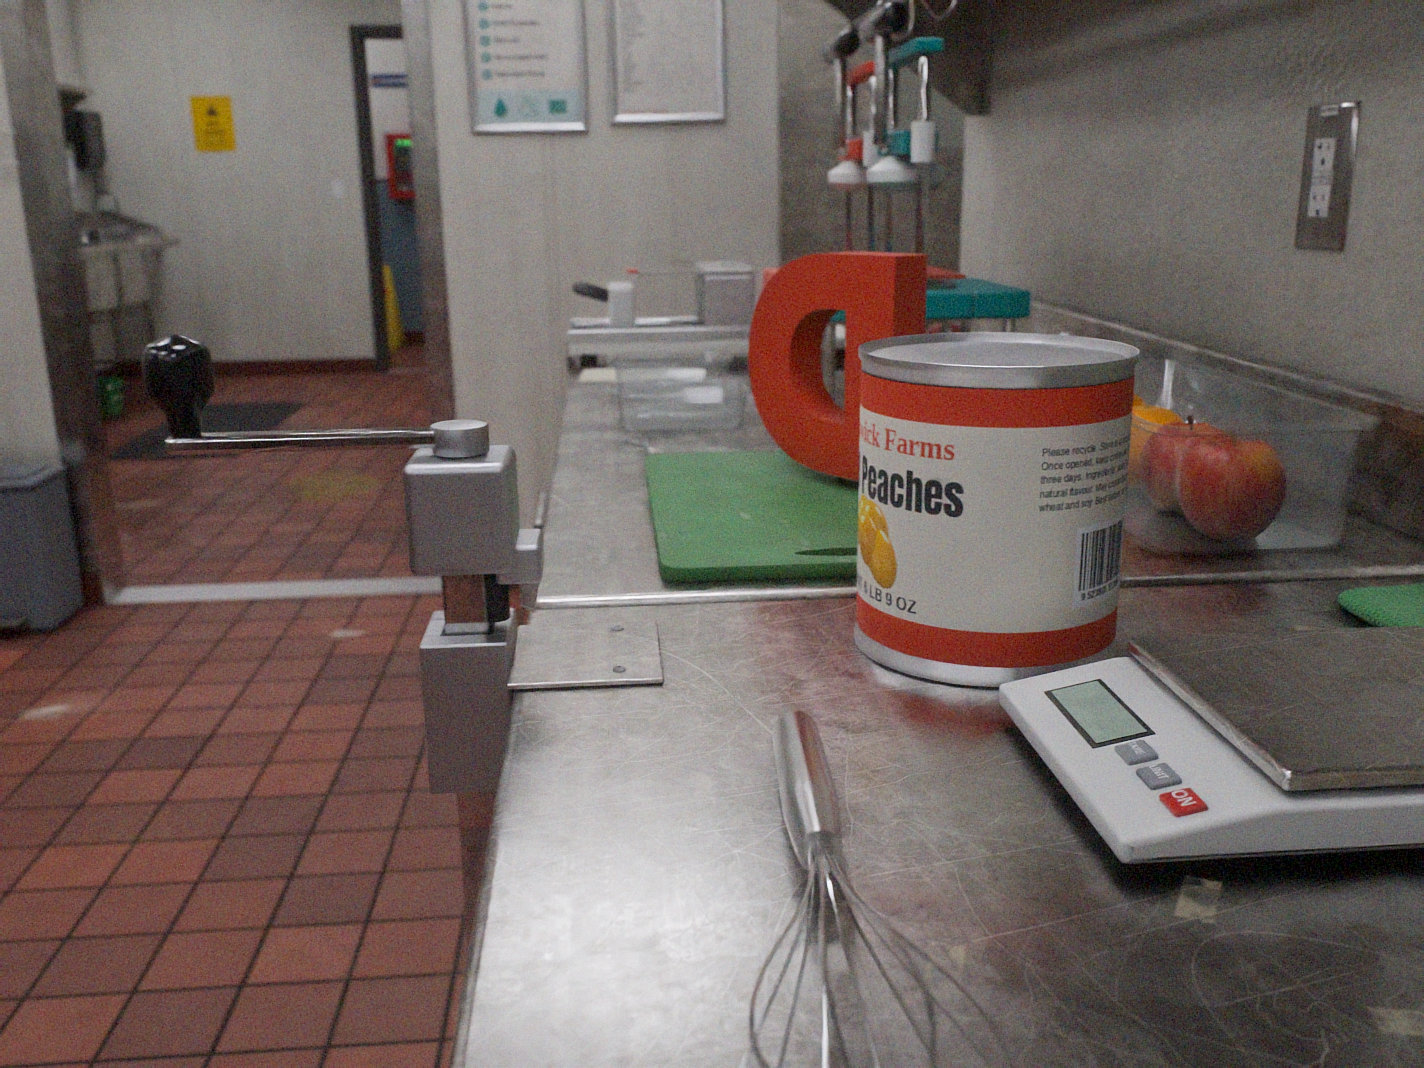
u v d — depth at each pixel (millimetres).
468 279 3630
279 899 2193
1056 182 1823
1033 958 463
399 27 7911
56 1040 1836
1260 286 1264
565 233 3620
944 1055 412
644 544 1002
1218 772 542
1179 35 1422
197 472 5525
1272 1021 427
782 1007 437
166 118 7946
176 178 8040
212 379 705
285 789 2595
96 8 7755
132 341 8271
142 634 3514
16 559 3468
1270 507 951
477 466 704
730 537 978
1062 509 687
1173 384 1407
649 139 3573
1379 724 555
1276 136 1225
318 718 2941
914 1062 409
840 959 464
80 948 2058
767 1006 385
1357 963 457
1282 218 1219
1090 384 676
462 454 712
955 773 608
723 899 503
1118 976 452
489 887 515
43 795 2582
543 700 701
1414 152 1018
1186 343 1380
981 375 667
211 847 2370
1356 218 1099
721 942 475
